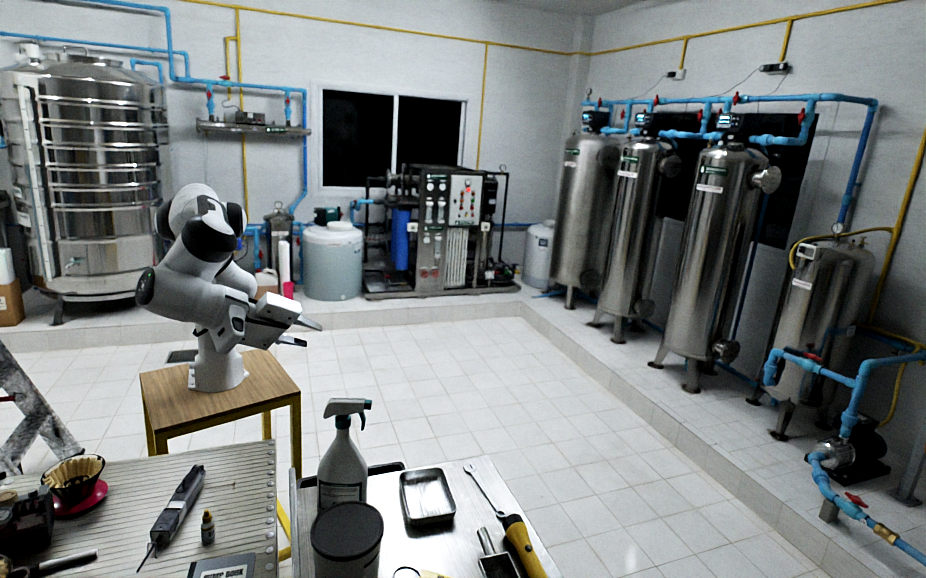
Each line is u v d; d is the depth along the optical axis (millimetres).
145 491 1167
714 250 2923
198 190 1186
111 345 3444
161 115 3506
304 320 1064
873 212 2709
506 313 4512
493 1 4732
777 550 2122
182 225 1108
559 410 3065
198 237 920
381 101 4663
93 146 3138
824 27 2926
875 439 2433
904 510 2204
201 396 1565
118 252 3371
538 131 5291
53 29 3690
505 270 4712
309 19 4255
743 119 2781
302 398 2986
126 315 3598
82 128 3090
